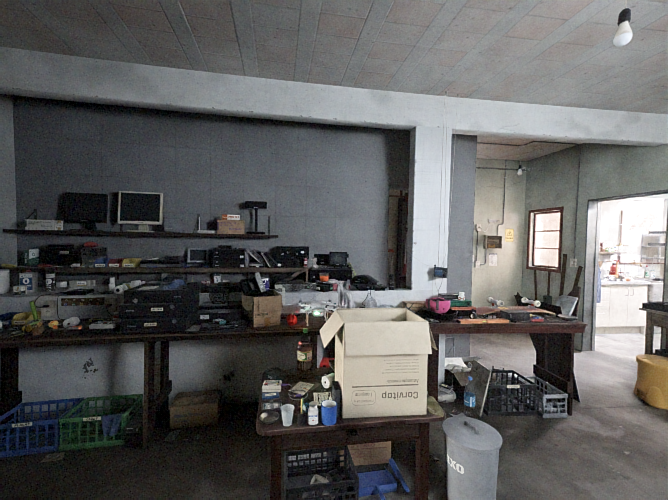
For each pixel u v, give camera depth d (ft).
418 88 9.602
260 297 7.766
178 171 10.581
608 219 18.916
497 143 14.803
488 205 17.601
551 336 10.370
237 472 6.639
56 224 9.649
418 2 6.213
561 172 15.732
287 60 8.231
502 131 10.481
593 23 6.816
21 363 8.242
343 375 5.414
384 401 5.514
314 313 7.890
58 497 6.047
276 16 6.650
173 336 7.234
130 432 7.543
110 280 10.034
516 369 12.278
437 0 6.161
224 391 9.106
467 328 8.592
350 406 5.445
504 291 17.968
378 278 11.893
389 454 6.978
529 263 17.607
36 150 9.896
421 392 5.589
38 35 7.579
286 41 7.458
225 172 10.830
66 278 10.157
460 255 12.421
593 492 6.381
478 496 5.575
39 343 6.800
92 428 7.388
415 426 5.787
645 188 12.255
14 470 6.741
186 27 7.074
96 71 8.446
